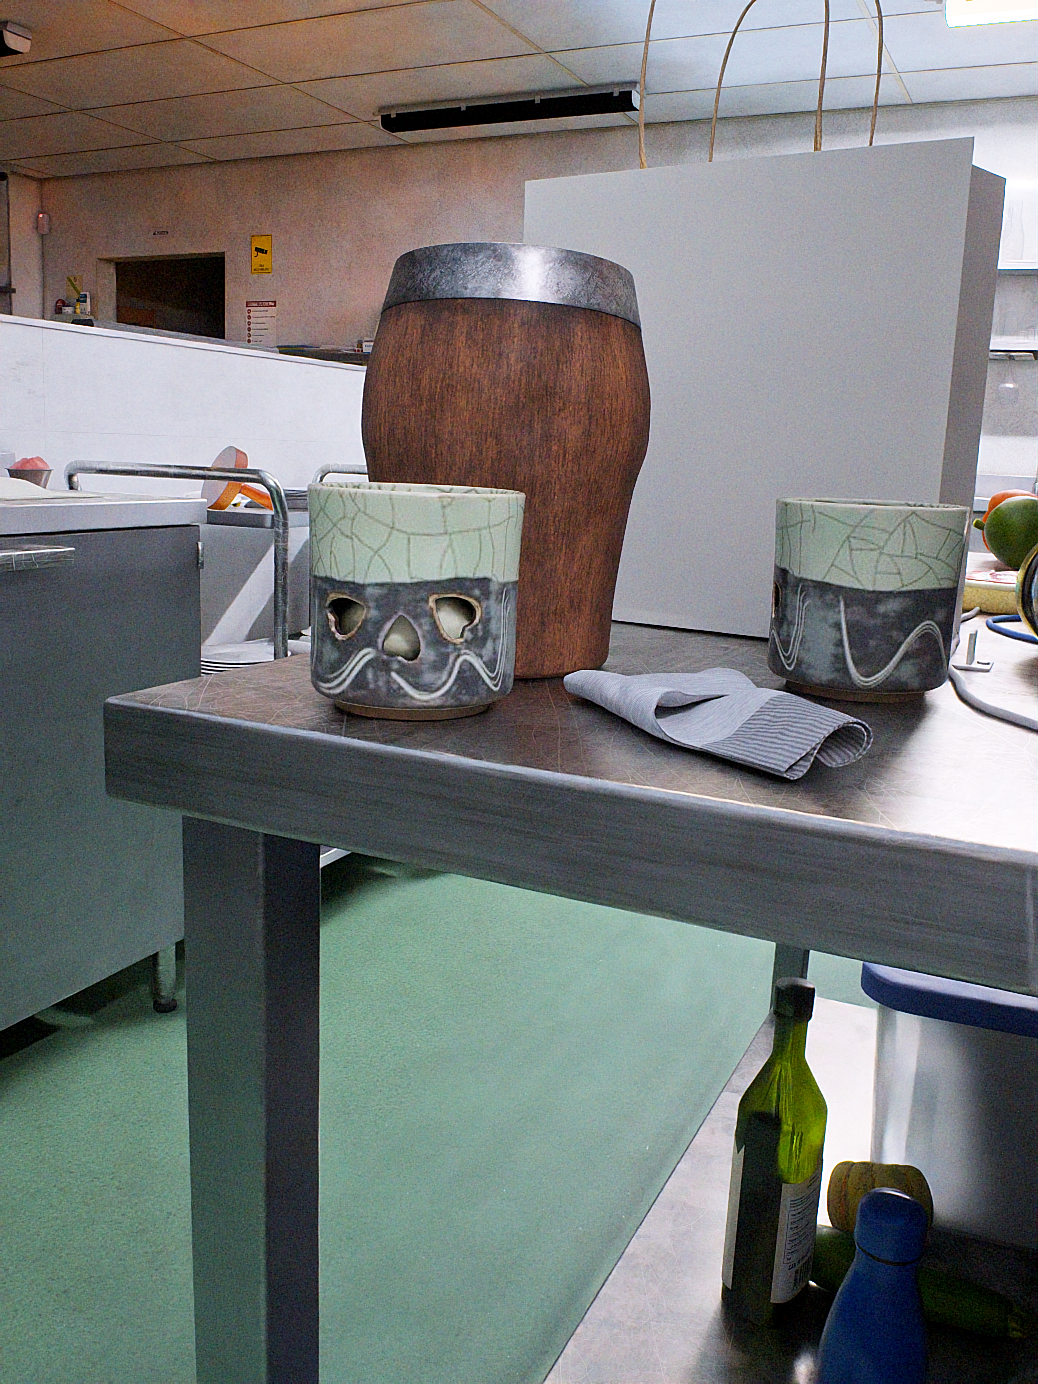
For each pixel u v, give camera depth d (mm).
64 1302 1345
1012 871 301
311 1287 505
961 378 620
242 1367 486
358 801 388
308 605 2978
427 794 375
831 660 474
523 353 468
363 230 6148
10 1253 1422
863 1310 691
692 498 647
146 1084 1819
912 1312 688
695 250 625
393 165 6013
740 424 626
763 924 333
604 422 484
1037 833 315
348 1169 1628
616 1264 1018
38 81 5072
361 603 401
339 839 394
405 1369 1272
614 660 555
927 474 580
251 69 4817
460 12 4103
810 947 328
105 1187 1561
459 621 413
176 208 6650
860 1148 1207
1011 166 4788
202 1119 472
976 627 729
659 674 503
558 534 487
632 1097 1845
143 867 1886
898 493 588
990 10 3645
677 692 410
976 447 645
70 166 6692
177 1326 1318
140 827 1869
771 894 330
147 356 2370
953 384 614
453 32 4307
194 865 451
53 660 1666
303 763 395
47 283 7160
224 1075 462
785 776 351
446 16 4147
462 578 401
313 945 475
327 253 6265
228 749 409
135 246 6820
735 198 610
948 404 570
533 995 2181
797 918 328
